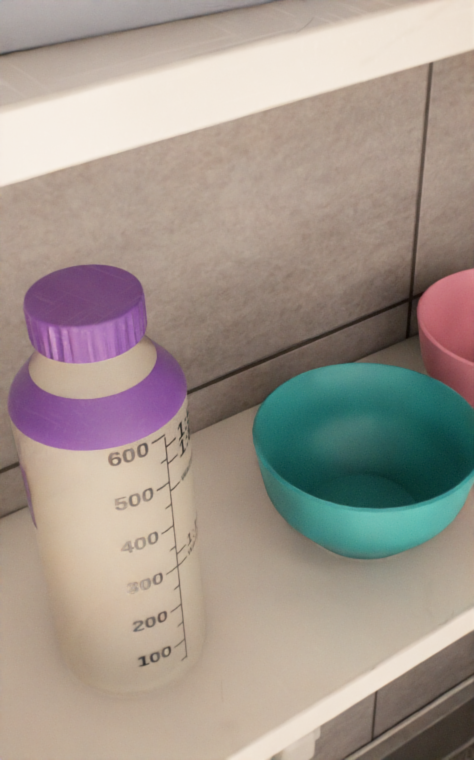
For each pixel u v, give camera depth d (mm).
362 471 588
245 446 618
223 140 535
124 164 508
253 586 526
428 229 667
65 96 241
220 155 539
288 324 636
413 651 494
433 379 559
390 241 652
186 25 279
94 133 250
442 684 1045
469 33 305
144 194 524
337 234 620
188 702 470
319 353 668
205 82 261
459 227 684
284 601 517
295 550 546
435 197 655
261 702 468
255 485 589
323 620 506
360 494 574
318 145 575
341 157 590
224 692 473
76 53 263
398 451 582
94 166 499
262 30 272
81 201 504
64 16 265
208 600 519
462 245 696
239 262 586
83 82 245
